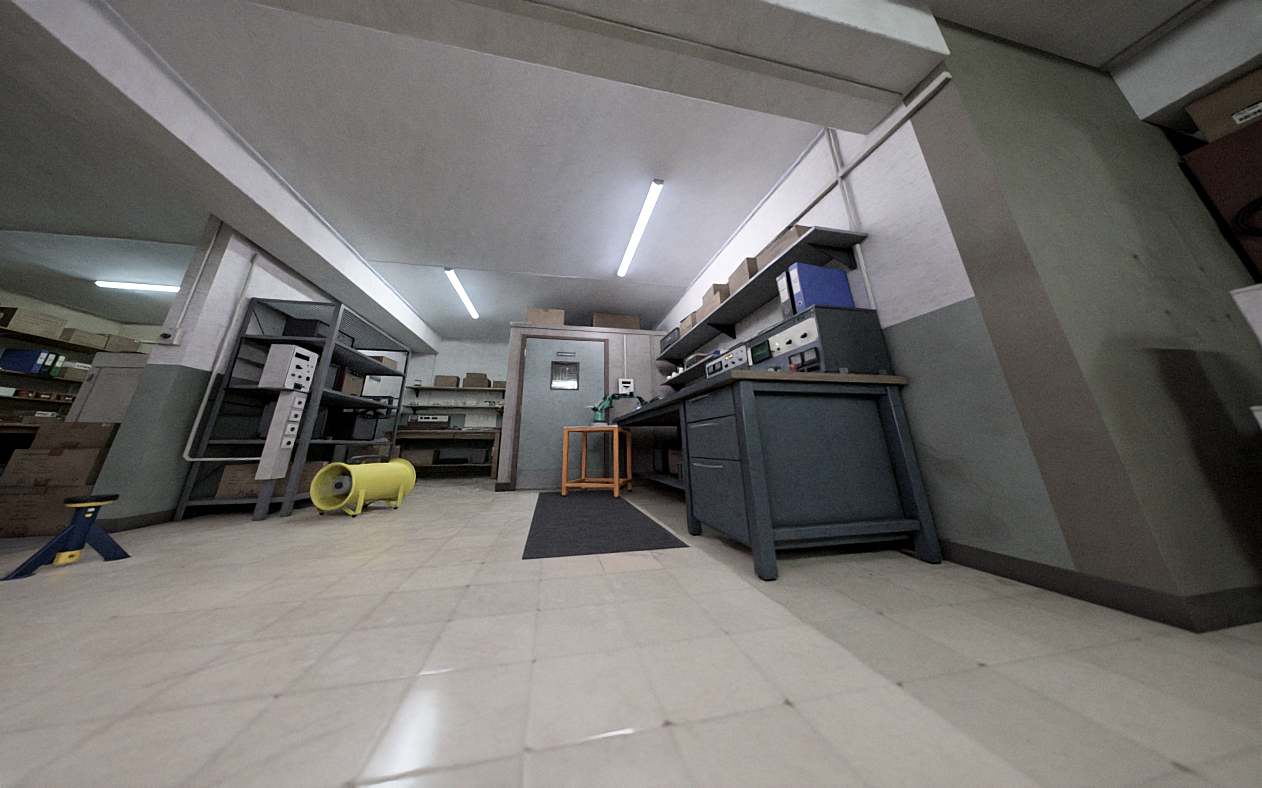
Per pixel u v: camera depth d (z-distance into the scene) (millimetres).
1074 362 878
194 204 2276
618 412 3444
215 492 2114
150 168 1659
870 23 1144
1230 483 855
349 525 1744
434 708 517
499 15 1082
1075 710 501
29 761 435
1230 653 632
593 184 2135
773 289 1979
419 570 1097
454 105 1633
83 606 866
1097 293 981
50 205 2273
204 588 971
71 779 411
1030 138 1175
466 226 2530
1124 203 1176
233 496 2005
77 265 3013
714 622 759
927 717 491
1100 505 826
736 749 443
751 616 784
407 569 1107
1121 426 834
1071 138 1239
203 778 410
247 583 1004
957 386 1130
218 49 1395
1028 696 530
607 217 2445
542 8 1054
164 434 1822
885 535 1149
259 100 1601
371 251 2841
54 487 1640
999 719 486
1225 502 830
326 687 565
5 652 671
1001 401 1017
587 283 3437
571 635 712
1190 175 1359
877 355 1326
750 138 1824
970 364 1097
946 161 1193
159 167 1654
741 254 2516
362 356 2705
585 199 2265
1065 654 633
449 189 2165
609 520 1786
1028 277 971
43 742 463
